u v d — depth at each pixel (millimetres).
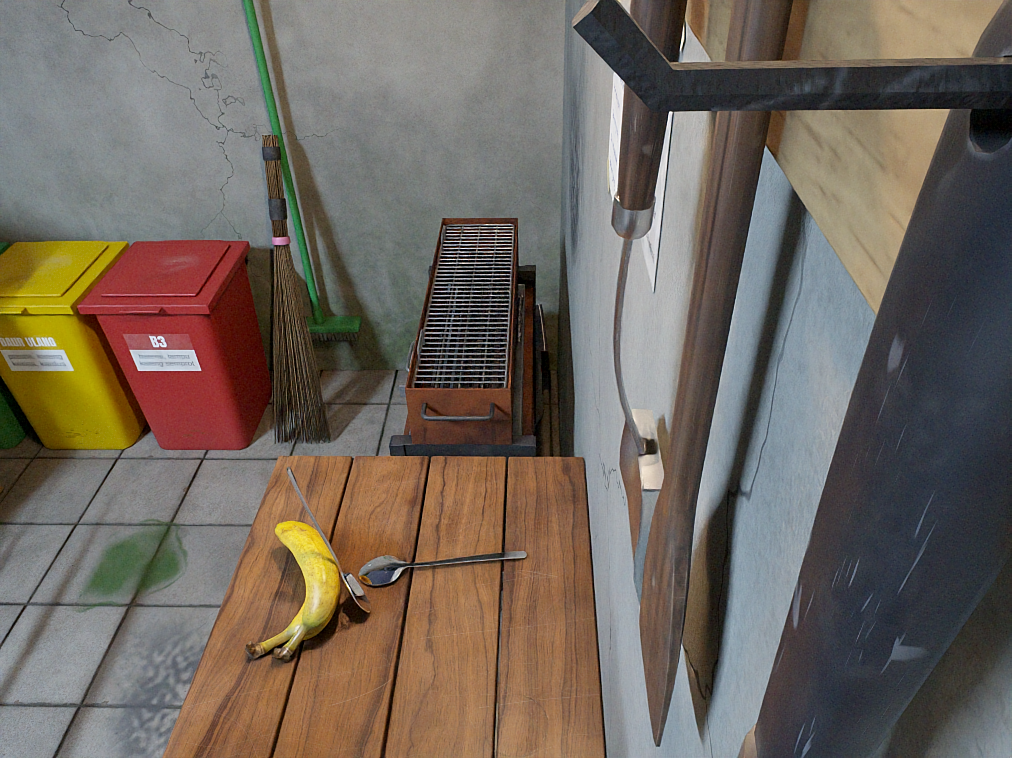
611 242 704
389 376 2476
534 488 1027
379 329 2406
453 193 2117
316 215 2170
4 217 2202
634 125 277
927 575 79
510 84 1931
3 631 1744
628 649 572
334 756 746
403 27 1855
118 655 1688
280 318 2100
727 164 179
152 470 2152
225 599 895
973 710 122
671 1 249
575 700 787
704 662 315
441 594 894
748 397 250
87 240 2240
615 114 659
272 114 1943
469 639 846
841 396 174
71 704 1602
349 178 2098
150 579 1850
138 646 1705
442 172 2080
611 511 702
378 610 879
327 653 836
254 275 2297
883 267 125
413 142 2031
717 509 293
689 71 59
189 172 2101
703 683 317
